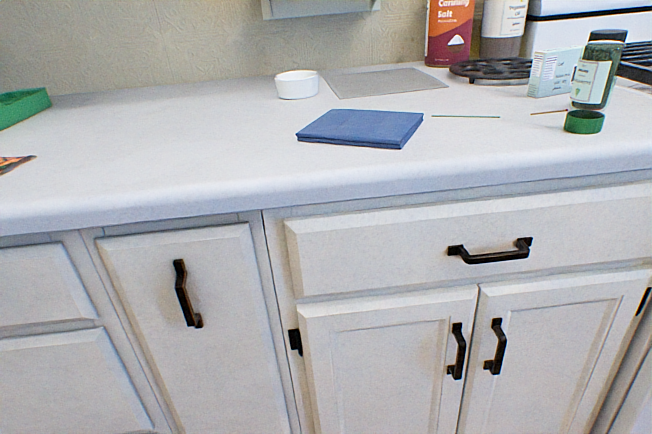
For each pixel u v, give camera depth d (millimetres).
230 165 529
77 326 605
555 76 674
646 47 827
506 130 567
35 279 540
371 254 559
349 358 674
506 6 892
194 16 938
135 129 700
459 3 871
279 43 984
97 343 609
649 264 638
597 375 746
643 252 601
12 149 654
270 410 725
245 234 538
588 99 510
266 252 566
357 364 683
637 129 536
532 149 504
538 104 657
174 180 501
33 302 559
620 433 802
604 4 906
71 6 908
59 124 764
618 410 807
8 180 541
